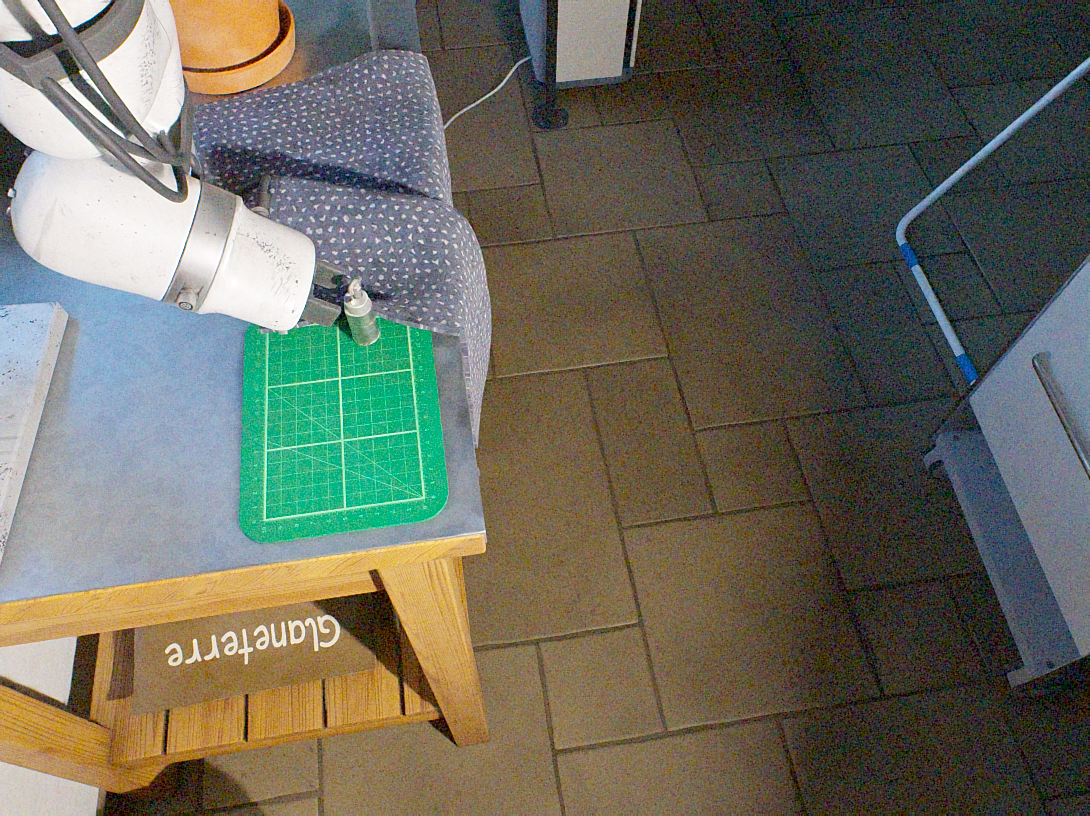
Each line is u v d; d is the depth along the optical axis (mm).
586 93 2028
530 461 1498
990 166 1900
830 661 1314
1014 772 1231
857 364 1612
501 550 1409
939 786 1221
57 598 495
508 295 1698
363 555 511
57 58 353
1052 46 2127
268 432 549
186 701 1005
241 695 1052
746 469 1491
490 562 1397
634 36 1923
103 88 350
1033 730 1262
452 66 2080
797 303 1690
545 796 1211
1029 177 1881
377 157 682
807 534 1426
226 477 534
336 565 518
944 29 2164
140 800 1207
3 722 814
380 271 619
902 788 1219
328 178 670
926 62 2094
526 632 1336
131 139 472
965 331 1655
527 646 1324
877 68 2081
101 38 361
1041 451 1146
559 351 1625
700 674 1302
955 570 1394
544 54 1906
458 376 575
